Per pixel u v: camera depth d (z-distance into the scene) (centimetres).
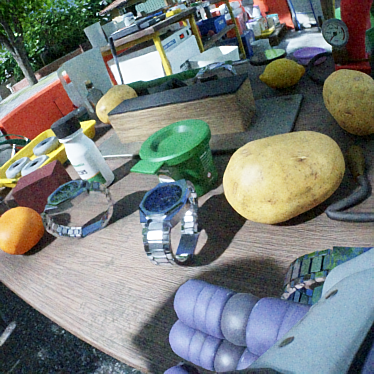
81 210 38.4
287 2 393.5
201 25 281.7
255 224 24.9
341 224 21.4
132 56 214.4
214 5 439.1
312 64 45.7
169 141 31.6
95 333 21.8
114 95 59.7
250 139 35.1
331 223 21.9
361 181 22.4
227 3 290.2
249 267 21.6
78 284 27.1
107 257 28.7
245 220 25.7
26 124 196.3
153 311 21.7
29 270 31.8
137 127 46.1
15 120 189.1
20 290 29.4
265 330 6.7
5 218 34.0
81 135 37.4
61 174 42.2
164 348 18.9
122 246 29.2
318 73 45.8
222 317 7.8
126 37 192.2
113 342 20.6
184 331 9.5
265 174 19.8
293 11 362.7
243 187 20.6
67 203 28.9
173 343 9.6
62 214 39.5
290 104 38.6
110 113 47.2
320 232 21.7
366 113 24.4
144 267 25.7
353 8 36.8
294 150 20.3
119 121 47.1
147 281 24.3
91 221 35.2
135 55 212.6
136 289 24.0
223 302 8.0
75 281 27.6
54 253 32.7
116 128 48.6
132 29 193.0
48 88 211.4
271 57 48.1
